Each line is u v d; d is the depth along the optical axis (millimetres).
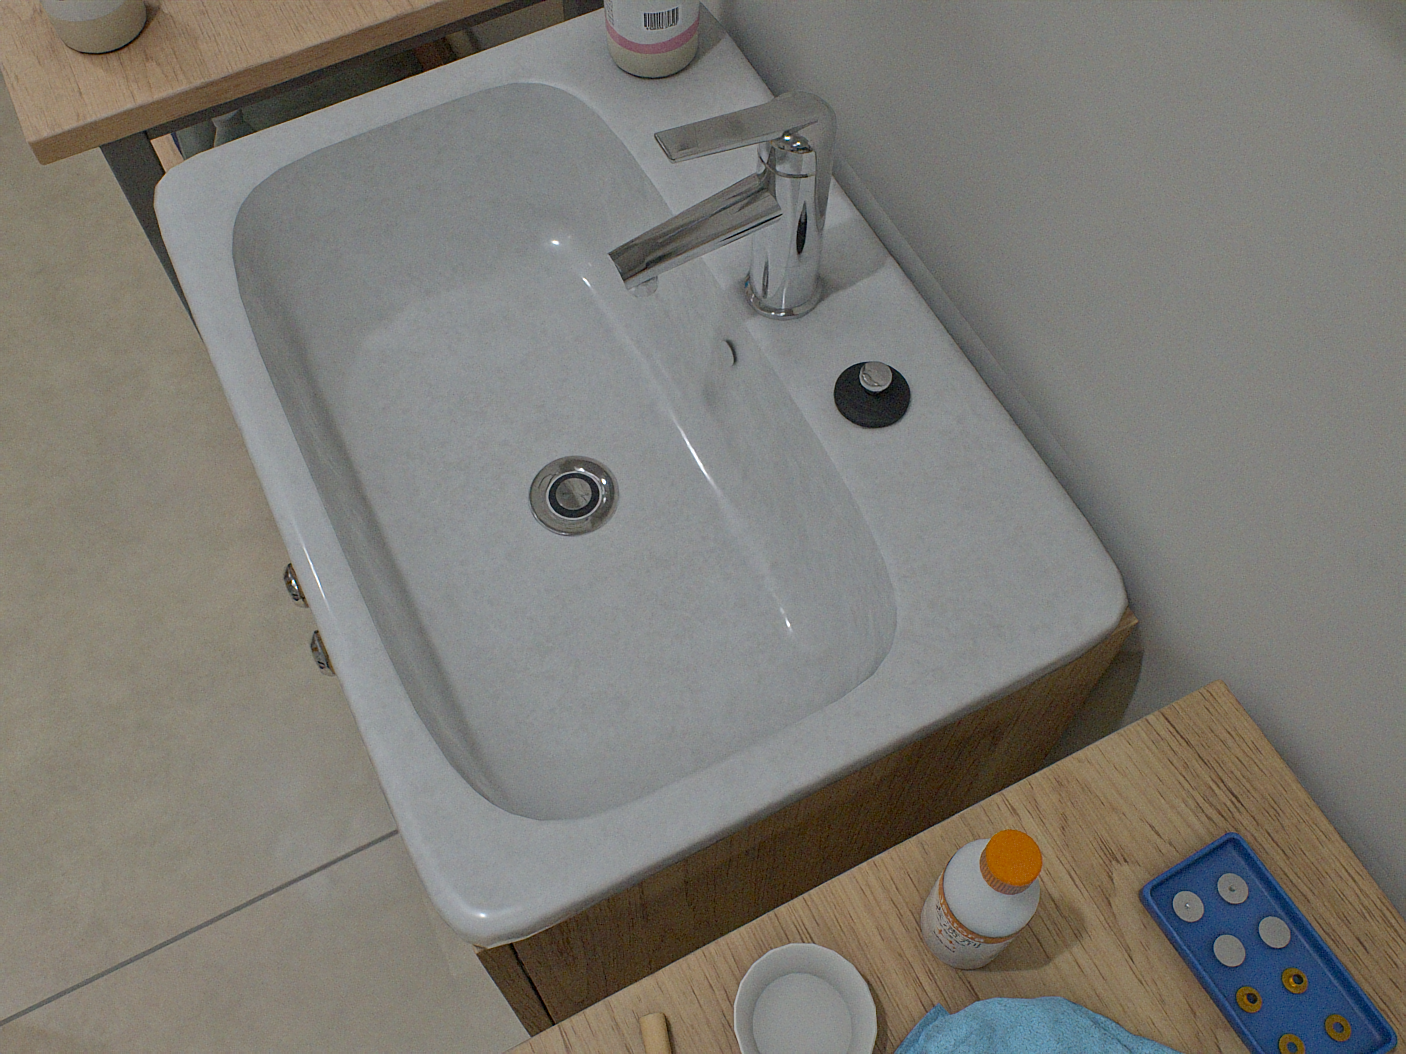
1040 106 713
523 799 843
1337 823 728
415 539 950
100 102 964
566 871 701
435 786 725
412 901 1531
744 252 899
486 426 1002
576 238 1063
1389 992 655
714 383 959
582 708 889
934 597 772
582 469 981
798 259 824
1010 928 590
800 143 743
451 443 995
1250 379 645
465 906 693
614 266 781
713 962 668
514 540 954
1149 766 711
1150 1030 649
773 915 678
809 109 746
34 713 1653
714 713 881
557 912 695
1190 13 585
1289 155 565
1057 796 705
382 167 990
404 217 1026
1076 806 702
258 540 1762
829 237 903
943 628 763
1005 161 765
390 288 1045
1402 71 498
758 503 944
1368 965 661
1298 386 617
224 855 1562
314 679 1666
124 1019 1478
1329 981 655
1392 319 550
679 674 899
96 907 1537
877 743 732
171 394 1878
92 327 1937
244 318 884
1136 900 678
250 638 1695
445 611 922
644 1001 660
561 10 1457
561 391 1016
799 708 870
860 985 640
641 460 984
